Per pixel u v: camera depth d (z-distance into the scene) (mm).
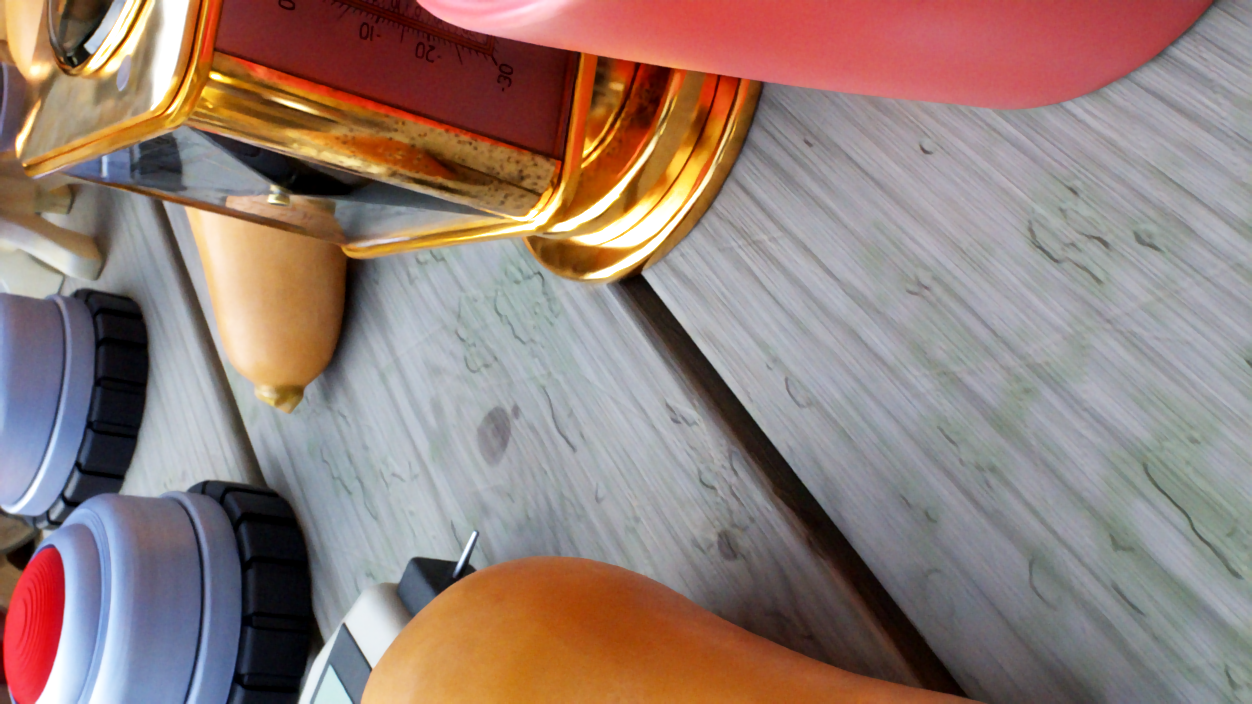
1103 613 212
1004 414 232
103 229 606
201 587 393
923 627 237
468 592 241
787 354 273
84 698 381
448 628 234
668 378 300
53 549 402
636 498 300
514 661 225
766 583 267
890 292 256
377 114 245
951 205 249
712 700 214
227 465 462
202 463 478
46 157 278
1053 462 223
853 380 259
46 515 537
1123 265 220
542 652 225
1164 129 219
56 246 591
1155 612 205
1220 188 210
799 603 259
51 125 275
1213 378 205
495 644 228
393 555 372
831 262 269
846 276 265
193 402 494
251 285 398
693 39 185
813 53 195
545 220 268
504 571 246
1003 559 227
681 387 296
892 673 240
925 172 255
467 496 350
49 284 632
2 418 509
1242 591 196
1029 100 229
